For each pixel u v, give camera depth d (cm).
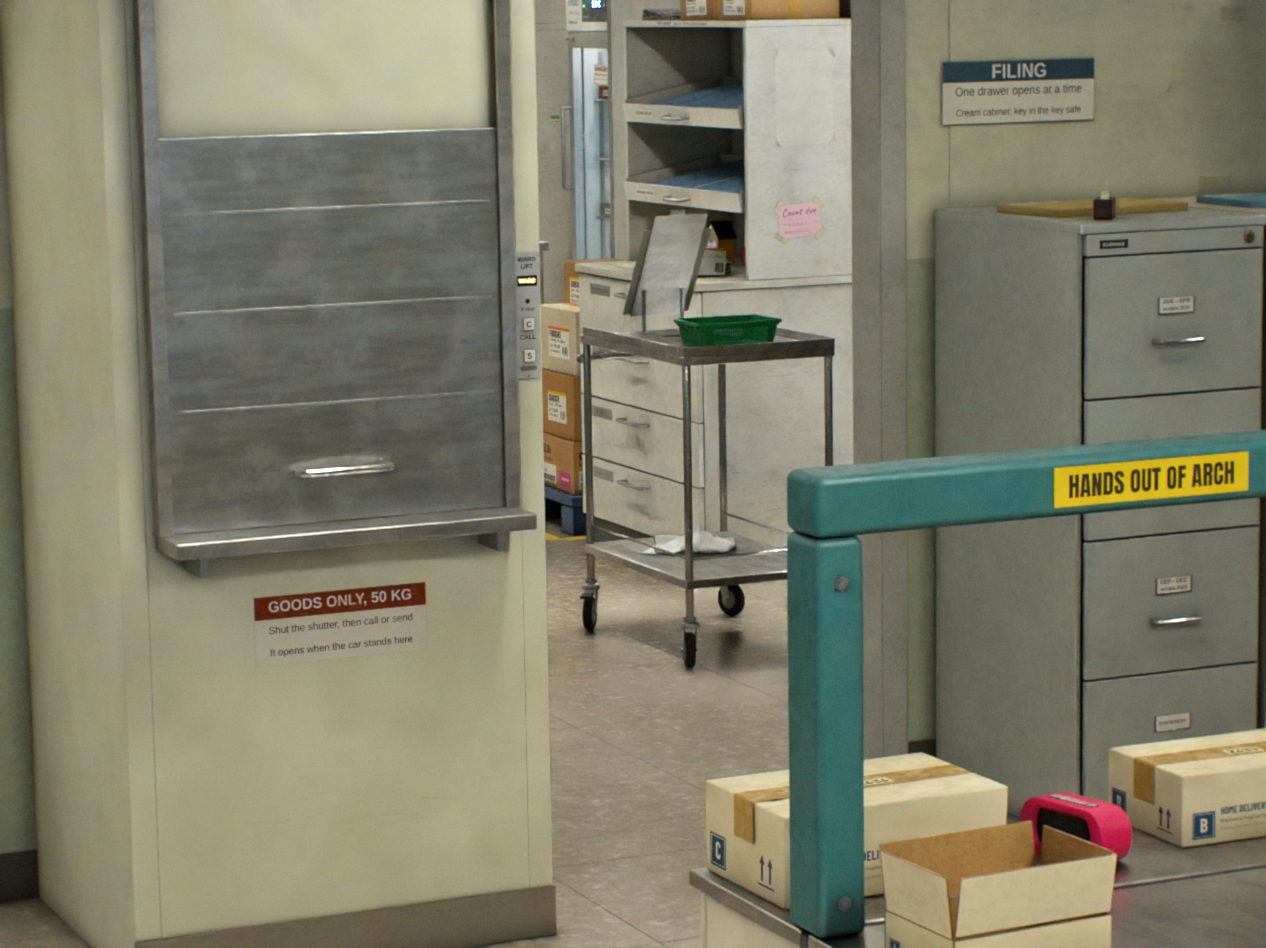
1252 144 766.7
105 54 575.7
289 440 596.9
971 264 718.1
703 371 1002.6
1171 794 395.4
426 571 613.9
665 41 1081.0
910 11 724.5
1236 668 706.2
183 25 580.8
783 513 1020.5
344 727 611.1
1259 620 712.5
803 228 1010.2
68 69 595.7
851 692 355.3
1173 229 685.0
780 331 914.2
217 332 588.5
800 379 1016.8
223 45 584.3
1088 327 679.4
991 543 719.4
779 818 370.2
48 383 627.8
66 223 605.7
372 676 612.1
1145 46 751.0
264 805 606.6
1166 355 688.2
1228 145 764.0
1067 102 743.7
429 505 610.0
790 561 357.2
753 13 998.9
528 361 616.0
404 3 597.4
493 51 605.8
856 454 745.8
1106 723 694.1
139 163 580.8
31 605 654.8
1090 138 748.1
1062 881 343.3
